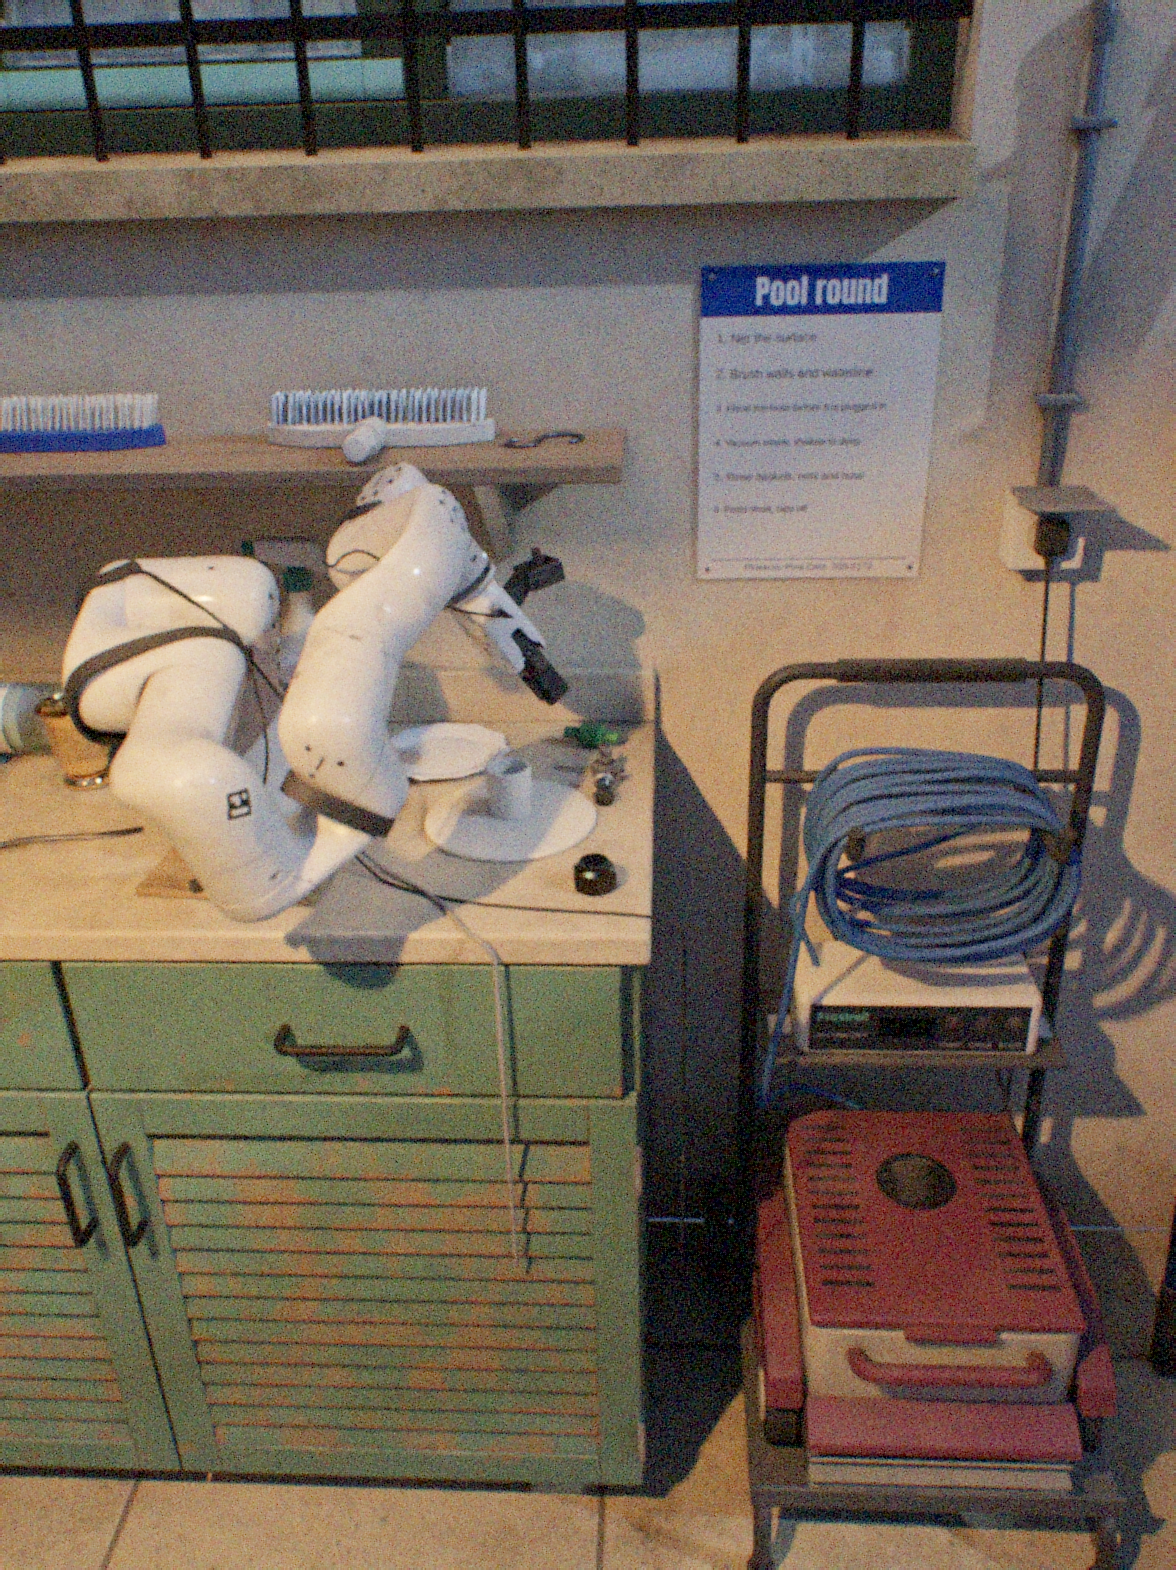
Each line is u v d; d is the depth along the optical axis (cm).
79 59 141.1
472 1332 147.6
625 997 127.7
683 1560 157.3
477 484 136.0
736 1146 199.8
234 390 152.6
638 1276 141.5
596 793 144.5
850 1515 162.0
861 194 135.7
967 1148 167.9
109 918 126.7
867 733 167.9
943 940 151.4
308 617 153.0
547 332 147.8
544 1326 147.1
